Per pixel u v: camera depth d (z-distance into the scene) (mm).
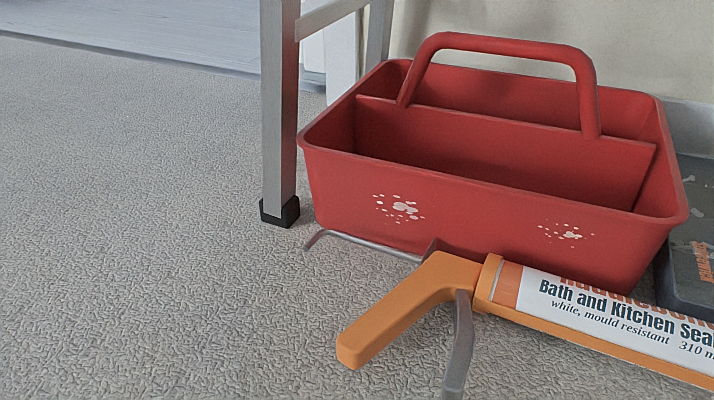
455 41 488
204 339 409
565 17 609
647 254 393
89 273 475
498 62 672
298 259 493
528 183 543
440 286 408
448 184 426
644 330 359
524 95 632
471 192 421
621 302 375
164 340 408
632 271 406
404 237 487
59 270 479
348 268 482
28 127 743
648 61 596
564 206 387
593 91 463
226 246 510
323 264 487
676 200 391
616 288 421
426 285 409
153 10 1361
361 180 464
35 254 498
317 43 796
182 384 373
